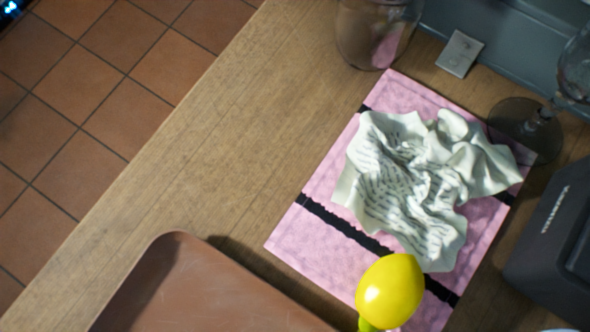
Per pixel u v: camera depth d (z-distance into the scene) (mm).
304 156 483
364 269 442
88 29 1608
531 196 467
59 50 1583
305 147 486
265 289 425
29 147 1471
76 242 456
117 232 459
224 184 474
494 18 448
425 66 515
